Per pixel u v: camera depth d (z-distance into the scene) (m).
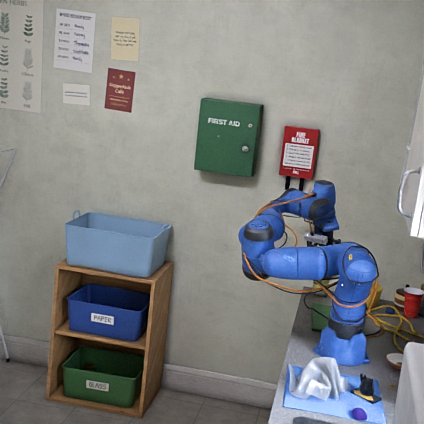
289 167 3.577
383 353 2.497
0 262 4.054
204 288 3.844
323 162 3.580
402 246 3.588
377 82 3.454
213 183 3.715
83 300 3.853
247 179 3.675
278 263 2.304
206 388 3.941
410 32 3.382
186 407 3.809
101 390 3.701
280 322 3.797
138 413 3.664
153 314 3.558
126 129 3.750
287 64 3.519
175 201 3.777
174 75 3.641
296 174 3.577
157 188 3.782
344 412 2.049
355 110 3.499
